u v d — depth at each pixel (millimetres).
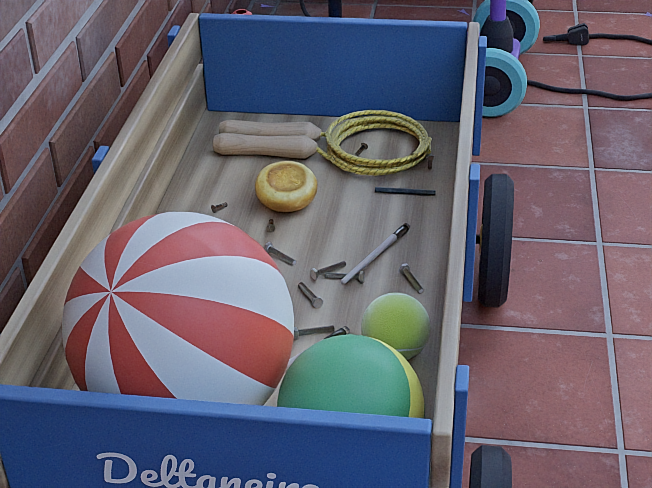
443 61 1393
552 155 1732
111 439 847
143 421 831
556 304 1429
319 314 1125
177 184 1336
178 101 1374
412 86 1420
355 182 1329
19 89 1143
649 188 1647
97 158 1121
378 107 1444
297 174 1279
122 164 1145
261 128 1395
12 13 1110
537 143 1764
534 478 1186
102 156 1125
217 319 868
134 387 871
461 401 834
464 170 1086
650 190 1643
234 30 1409
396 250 1212
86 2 1319
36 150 1195
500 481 961
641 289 1449
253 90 1456
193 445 838
